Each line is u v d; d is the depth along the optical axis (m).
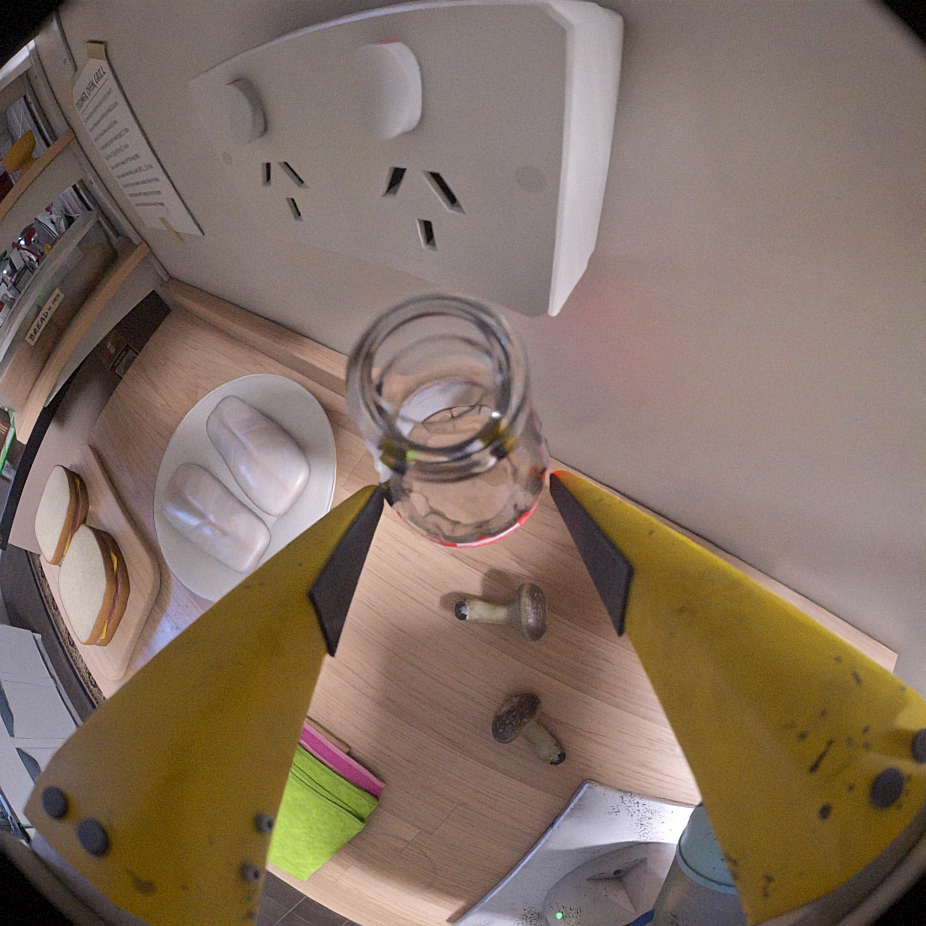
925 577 0.092
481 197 0.067
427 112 0.052
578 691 0.235
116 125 0.107
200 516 0.268
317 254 0.181
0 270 0.591
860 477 0.097
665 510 0.224
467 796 0.210
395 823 0.201
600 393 0.165
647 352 0.127
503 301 0.094
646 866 0.140
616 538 0.068
